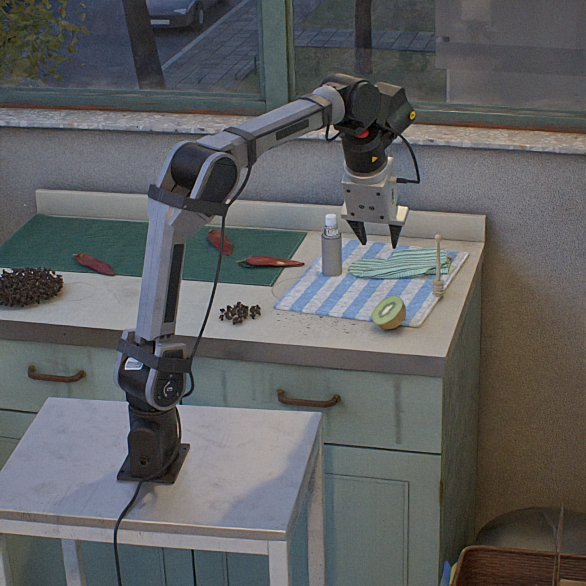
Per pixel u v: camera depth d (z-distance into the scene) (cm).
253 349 238.7
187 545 185.7
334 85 202.6
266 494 190.2
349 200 216.7
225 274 263.3
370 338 237.7
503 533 276.4
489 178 270.9
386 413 239.4
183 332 242.1
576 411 285.6
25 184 296.3
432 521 245.6
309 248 273.3
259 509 186.9
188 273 264.2
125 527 186.0
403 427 239.6
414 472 242.6
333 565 254.4
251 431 205.6
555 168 266.7
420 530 246.9
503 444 292.7
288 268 265.0
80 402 215.0
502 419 290.4
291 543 254.7
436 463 240.8
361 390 238.8
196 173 187.2
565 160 265.6
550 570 228.5
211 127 277.4
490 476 296.4
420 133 269.9
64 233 284.5
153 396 190.2
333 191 279.9
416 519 246.2
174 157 190.4
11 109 294.3
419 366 232.3
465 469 273.6
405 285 255.2
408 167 274.1
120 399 251.5
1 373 255.9
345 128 207.0
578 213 269.1
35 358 252.7
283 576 185.0
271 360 238.7
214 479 194.1
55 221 290.6
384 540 249.6
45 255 274.5
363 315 244.7
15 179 296.5
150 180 288.8
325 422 243.0
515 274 277.3
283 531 182.2
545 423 288.4
